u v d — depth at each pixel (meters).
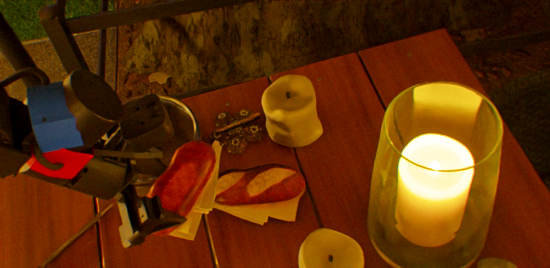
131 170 0.675
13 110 0.619
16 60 1.534
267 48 1.823
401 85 0.926
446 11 1.932
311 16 1.737
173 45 1.984
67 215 0.868
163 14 1.384
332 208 0.819
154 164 0.769
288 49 1.786
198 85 1.949
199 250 0.809
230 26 1.824
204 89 1.587
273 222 0.819
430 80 0.924
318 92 0.938
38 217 0.872
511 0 2.018
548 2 2.008
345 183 0.839
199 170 0.756
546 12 1.961
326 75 0.956
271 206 0.813
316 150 0.877
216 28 1.850
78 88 0.584
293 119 0.834
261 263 0.787
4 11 2.365
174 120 0.896
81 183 0.648
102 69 1.701
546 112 1.075
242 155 0.889
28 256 0.837
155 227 0.719
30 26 2.295
